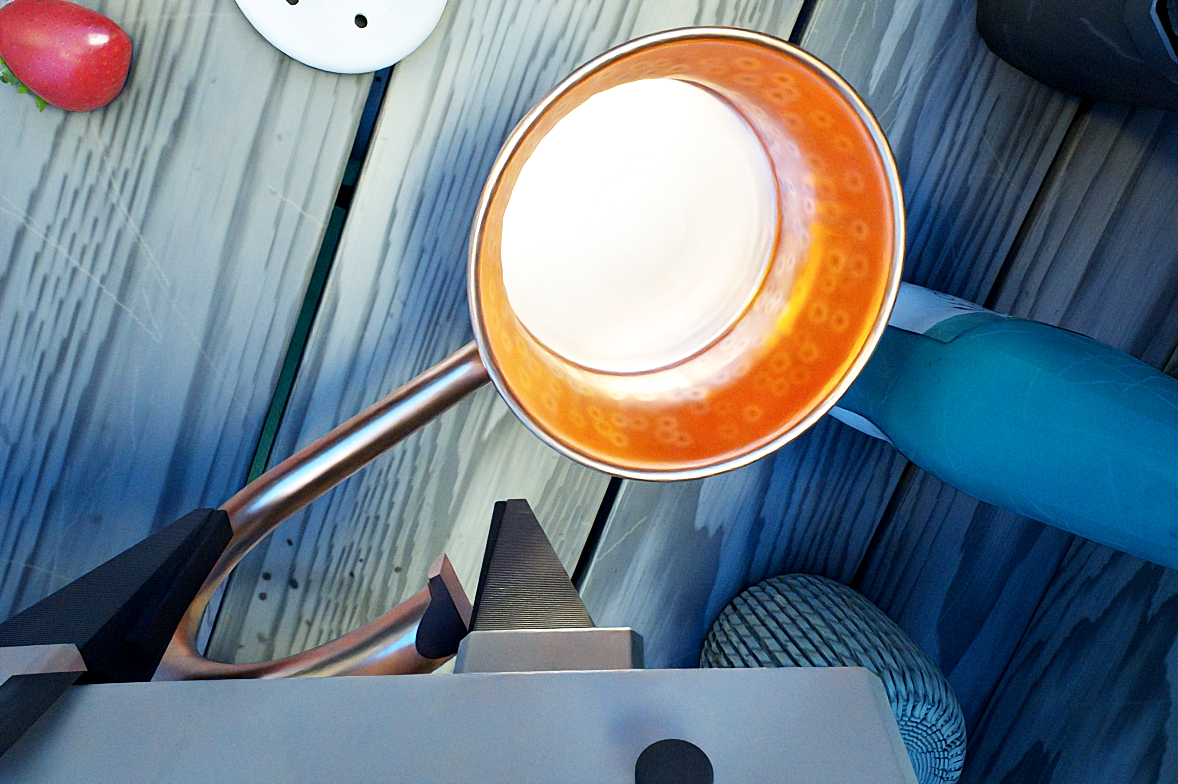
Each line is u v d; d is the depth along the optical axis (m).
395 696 0.075
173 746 0.072
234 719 0.074
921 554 0.340
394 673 0.109
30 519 0.244
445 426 0.269
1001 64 0.286
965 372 0.215
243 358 0.247
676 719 0.072
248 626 0.271
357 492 0.268
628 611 0.309
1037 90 0.293
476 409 0.271
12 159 0.218
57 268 0.227
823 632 0.278
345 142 0.237
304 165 0.236
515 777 0.068
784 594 0.301
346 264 0.247
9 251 0.223
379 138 0.239
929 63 0.279
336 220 0.793
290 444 0.258
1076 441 0.192
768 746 0.069
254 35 0.224
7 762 0.072
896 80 0.278
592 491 0.291
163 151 0.226
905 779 0.066
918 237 0.297
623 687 0.075
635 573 0.306
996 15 0.267
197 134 0.227
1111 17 0.222
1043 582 0.363
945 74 0.282
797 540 0.321
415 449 0.269
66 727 0.074
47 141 0.218
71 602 0.111
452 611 0.114
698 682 0.075
